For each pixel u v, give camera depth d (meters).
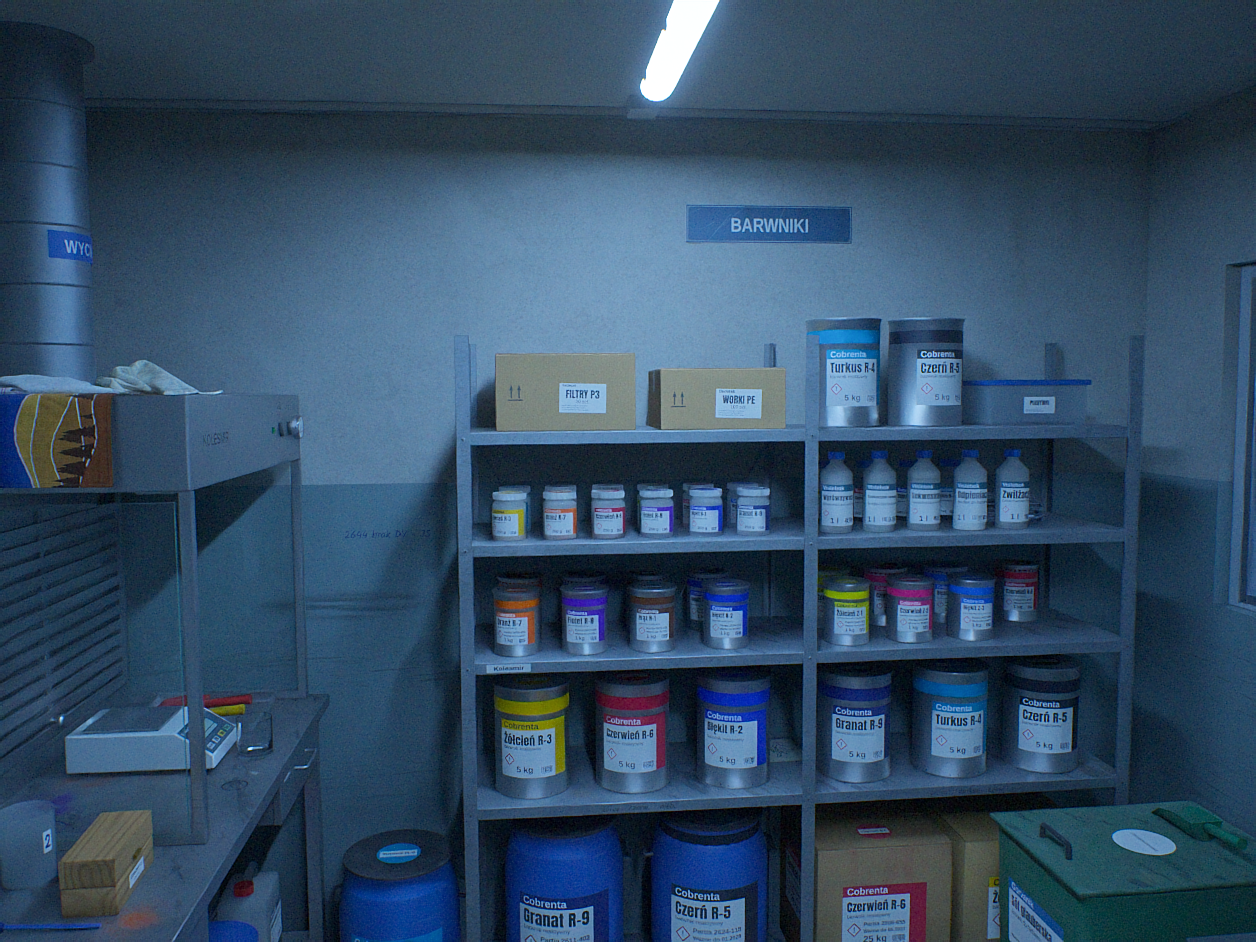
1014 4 2.033
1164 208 2.977
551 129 2.852
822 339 2.689
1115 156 3.025
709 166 2.905
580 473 2.937
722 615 2.617
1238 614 2.692
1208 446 2.803
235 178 2.776
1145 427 3.088
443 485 2.899
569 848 2.634
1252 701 2.642
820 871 2.667
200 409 1.907
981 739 2.726
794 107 2.774
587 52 2.314
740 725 2.638
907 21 2.127
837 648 2.625
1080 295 3.048
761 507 2.602
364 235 2.823
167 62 2.349
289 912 2.951
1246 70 2.450
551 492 2.569
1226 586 2.792
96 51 2.265
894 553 3.052
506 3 2.017
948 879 2.705
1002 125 2.957
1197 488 2.852
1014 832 2.475
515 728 2.585
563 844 2.632
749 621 2.944
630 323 2.917
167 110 2.731
